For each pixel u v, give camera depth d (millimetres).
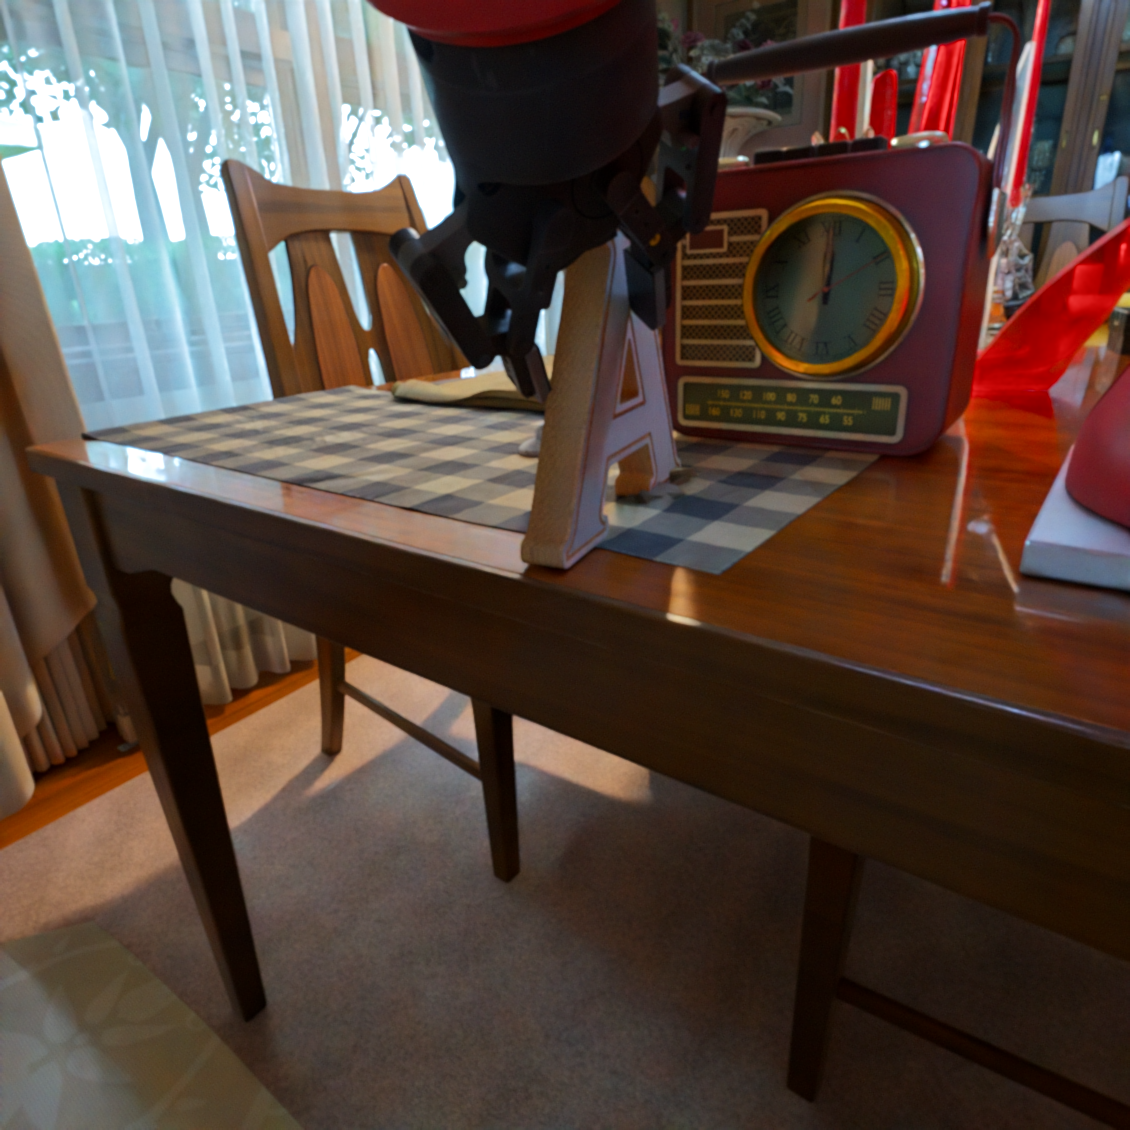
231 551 533
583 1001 937
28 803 1364
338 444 616
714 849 1172
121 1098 376
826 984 742
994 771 252
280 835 1242
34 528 1237
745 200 507
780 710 296
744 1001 928
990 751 228
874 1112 800
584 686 359
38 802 1366
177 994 968
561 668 364
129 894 1133
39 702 1284
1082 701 224
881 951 987
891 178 453
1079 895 248
